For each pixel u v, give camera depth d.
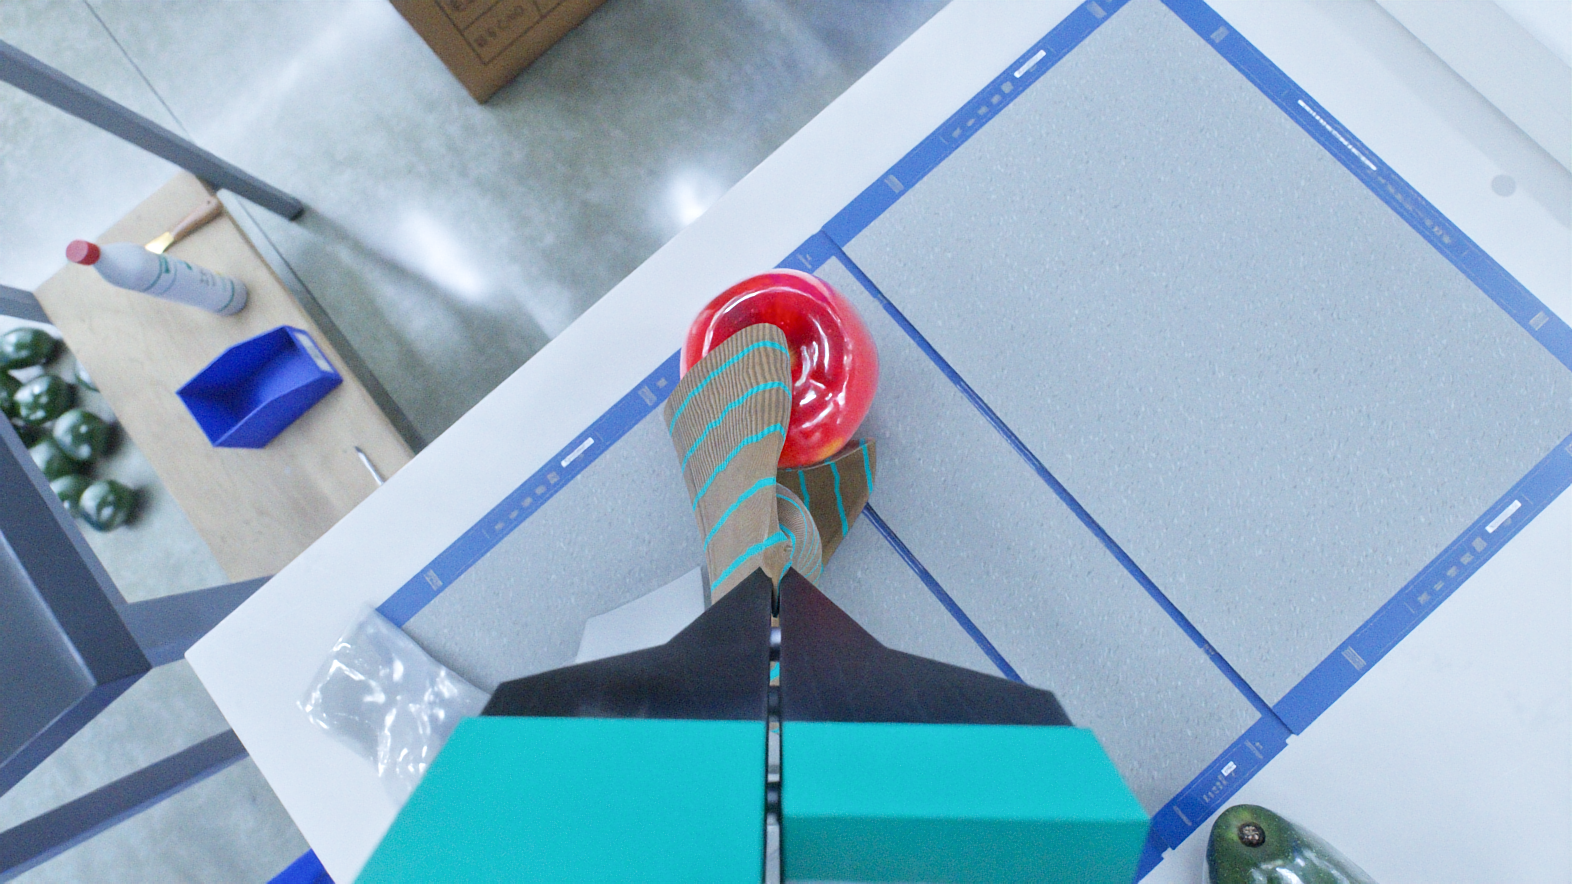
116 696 0.343
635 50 1.133
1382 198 0.246
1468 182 0.247
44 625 0.324
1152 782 0.226
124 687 0.341
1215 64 0.257
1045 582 0.237
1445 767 0.223
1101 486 0.240
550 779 0.057
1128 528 0.237
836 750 0.061
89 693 0.320
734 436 0.154
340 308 1.109
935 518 0.242
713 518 0.166
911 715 0.069
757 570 0.122
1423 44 0.255
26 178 1.180
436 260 1.109
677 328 0.260
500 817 0.054
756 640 0.087
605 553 0.249
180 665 1.050
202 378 0.847
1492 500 0.231
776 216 0.263
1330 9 0.259
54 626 0.324
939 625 0.237
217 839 1.012
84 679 0.320
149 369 0.923
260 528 0.883
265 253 1.131
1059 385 0.245
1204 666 0.230
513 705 0.070
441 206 1.121
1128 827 0.054
